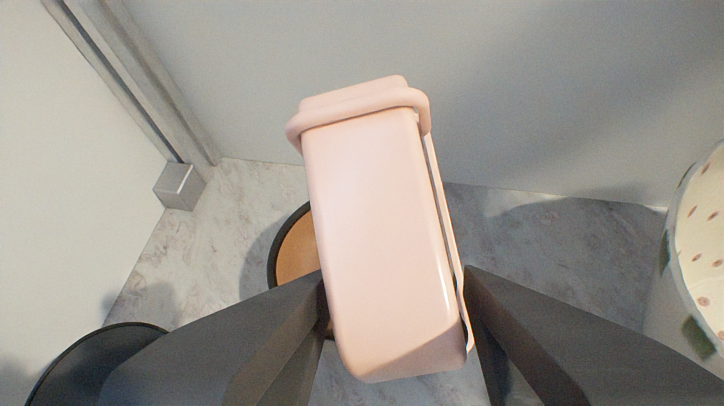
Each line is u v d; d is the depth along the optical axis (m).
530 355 0.090
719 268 0.385
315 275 0.134
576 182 0.448
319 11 0.379
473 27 0.349
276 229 0.534
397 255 0.117
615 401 0.067
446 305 0.114
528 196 0.478
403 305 0.116
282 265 0.448
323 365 0.448
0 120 0.398
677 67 0.327
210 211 0.570
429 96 0.417
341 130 0.127
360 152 0.124
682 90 0.340
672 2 0.294
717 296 0.384
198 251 0.547
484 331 0.123
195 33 0.442
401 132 0.123
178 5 0.420
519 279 0.441
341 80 0.434
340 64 0.419
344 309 0.119
